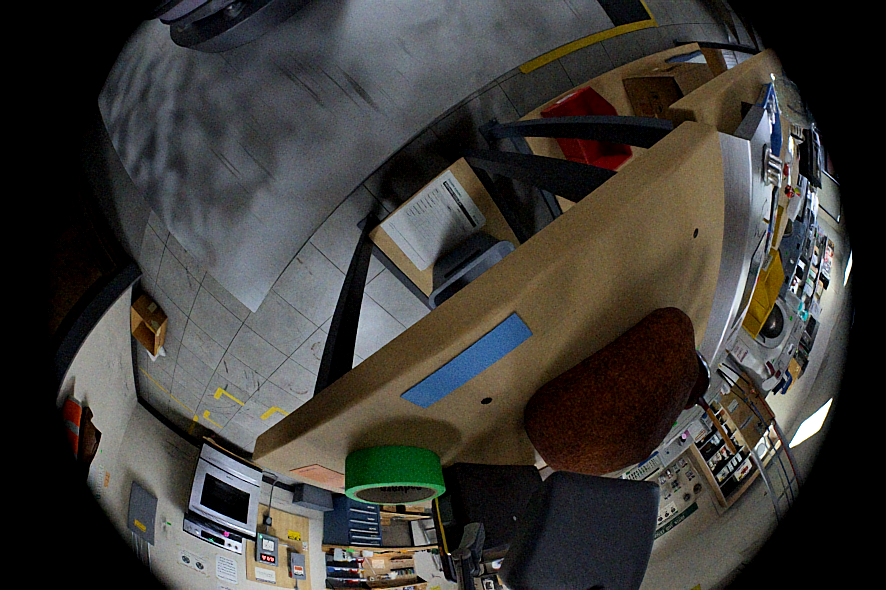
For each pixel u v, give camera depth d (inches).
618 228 4.63
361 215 36.96
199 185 6.51
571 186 10.56
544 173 12.35
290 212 8.37
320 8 4.16
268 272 9.39
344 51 5.59
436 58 6.38
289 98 6.06
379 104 7.03
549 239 5.48
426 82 6.86
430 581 102.22
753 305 13.29
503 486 9.47
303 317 44.39
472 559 3.66
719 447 71.18
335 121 7.02
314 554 72.48
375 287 44.05
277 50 4.75
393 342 6.75
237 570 31.02
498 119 32.41
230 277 9.01
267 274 9.43
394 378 5.79
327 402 6.87
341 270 41.09
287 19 4.01
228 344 43.99
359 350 51.08
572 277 5.09
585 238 4.77
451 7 5.13
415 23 5.42
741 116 3.99
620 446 5.01
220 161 6.39
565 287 5.20
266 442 7.88
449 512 7.61
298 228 8.78
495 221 33.22
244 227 8.12
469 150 28.19
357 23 5.00
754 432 25.50
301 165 7.56
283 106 6.16
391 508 124.08
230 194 7.24
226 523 37.91
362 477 6.58
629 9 17.64
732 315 9.54
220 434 64.27
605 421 5.15
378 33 5.44
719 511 40.38
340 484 9.62
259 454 7.63
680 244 5.31
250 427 62.39
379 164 8.22
